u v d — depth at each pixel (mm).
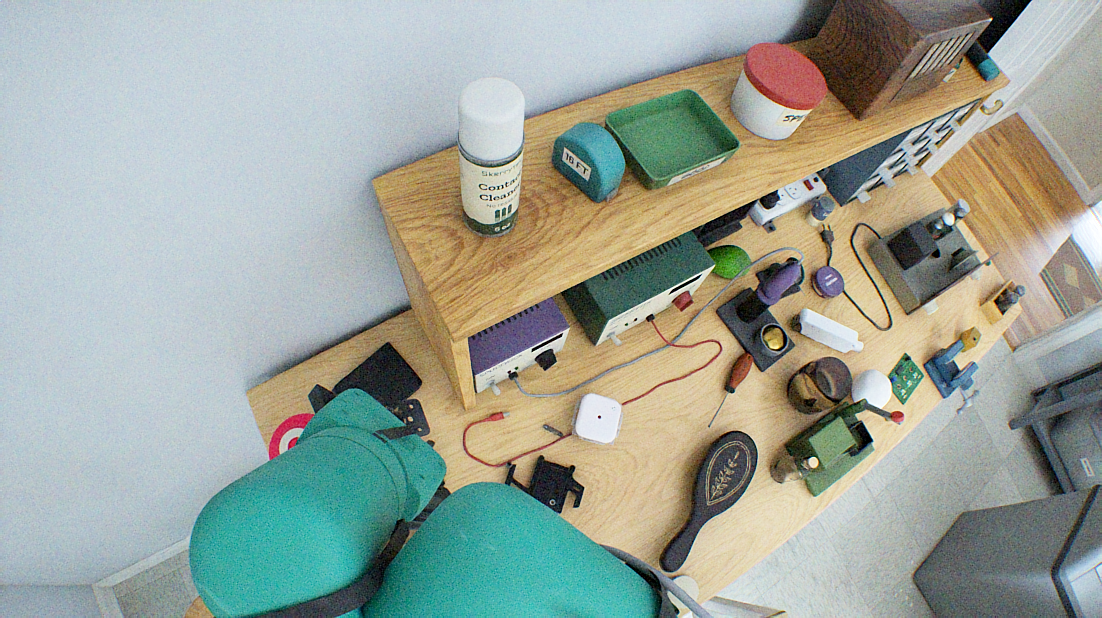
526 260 508
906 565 1522
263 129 412
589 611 183
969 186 2218
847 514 1574
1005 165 2345
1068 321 1597
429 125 526
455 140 569
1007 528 1277
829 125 628
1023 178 2337
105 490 781
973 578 1230
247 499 178
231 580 173
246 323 643
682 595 229
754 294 810
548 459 769
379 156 526
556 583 184
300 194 508
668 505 760
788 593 1469
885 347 894
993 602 1172
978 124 1483
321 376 779
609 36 537
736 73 642
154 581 1289
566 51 528
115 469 744
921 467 1655
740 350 861
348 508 207
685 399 822
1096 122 2097
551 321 739
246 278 569
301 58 373
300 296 664
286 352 765
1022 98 2356
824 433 745
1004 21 1071
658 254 778
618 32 538
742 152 589
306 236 570
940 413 1739
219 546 173
